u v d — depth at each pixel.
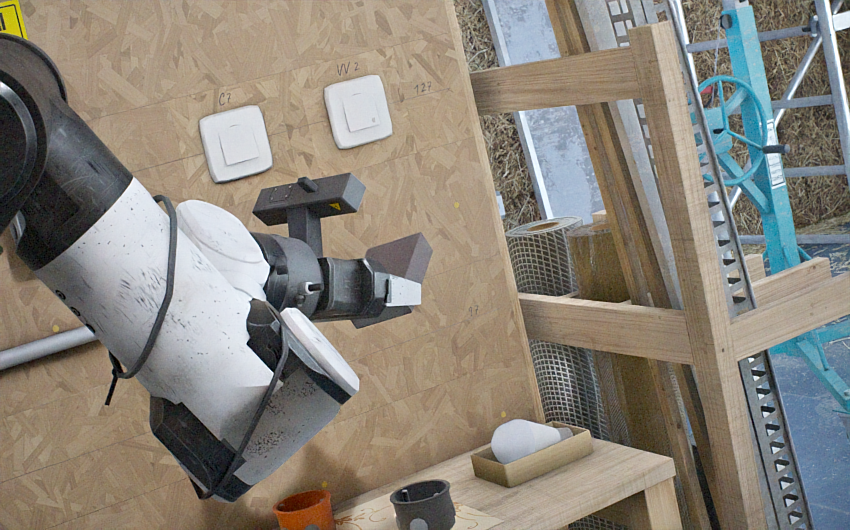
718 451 1.590
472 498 1.620
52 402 1.541
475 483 1.671
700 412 1.752
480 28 5.953
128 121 1.571
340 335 1.710
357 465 1.728
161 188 1.593
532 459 1.636
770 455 1.658
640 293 1.738
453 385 1.790
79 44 1.539
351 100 1.693
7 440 1.518
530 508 1.541
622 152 1.677
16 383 1.521
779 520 1.671
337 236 1.703
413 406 1.763
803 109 6.439
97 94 1.552
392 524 1.591
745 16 3.901
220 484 0.910
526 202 6.125
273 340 0.886
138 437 1.591
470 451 1.802
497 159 6.033
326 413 0.943
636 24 1.537
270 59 1.651
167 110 1.592
